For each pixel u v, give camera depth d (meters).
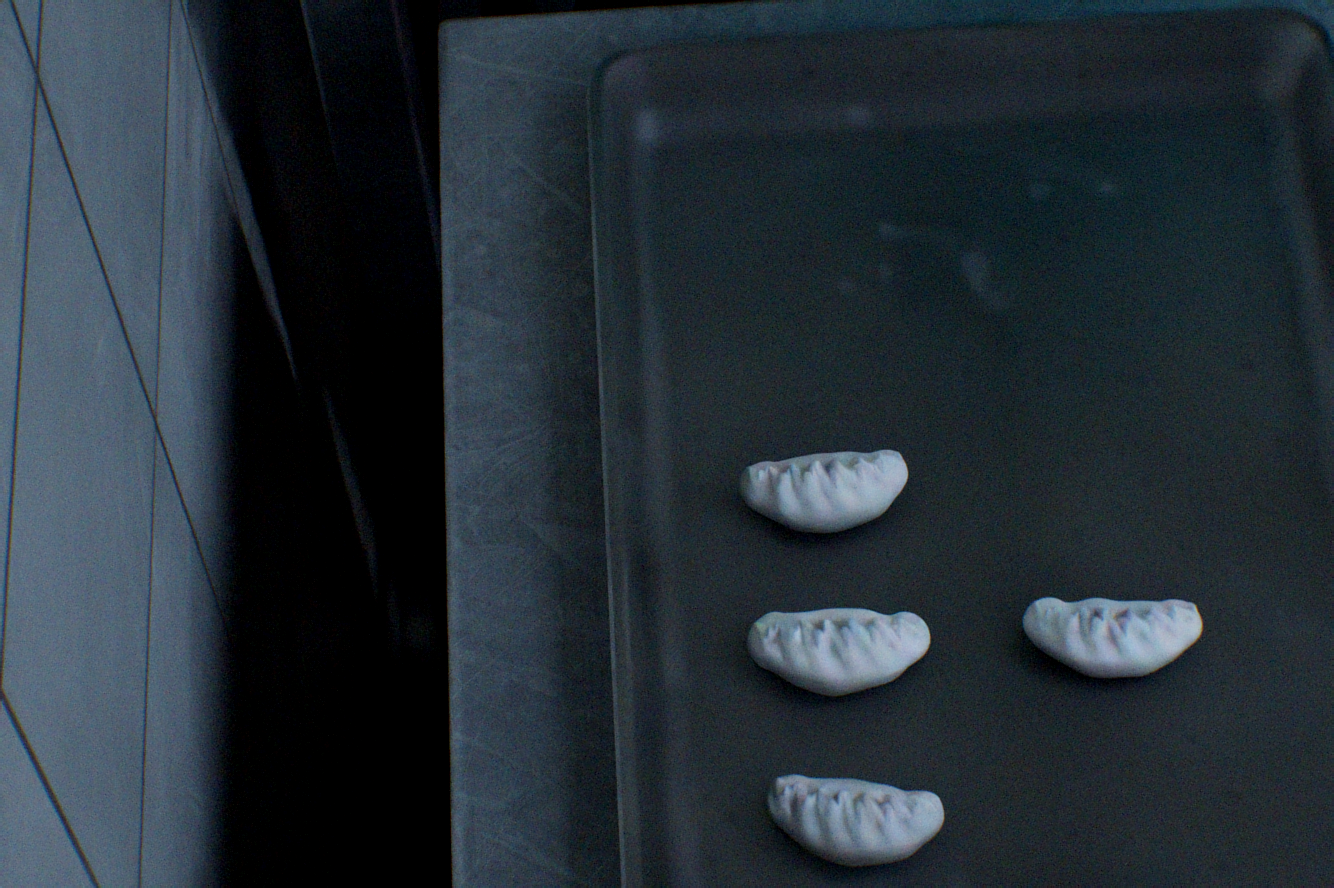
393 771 1.885
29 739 0.878
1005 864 1.025
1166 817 1.031
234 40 1.383
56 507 0.935
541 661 1.067
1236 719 1.047
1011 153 1.161
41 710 0.896
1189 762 1.040
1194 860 1.023
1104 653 1.040
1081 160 1.159
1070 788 1.037
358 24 1.288
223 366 1.290
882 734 1.049
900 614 1.051
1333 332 1.112
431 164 1.415
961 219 1.148
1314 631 1.062
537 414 1.115
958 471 1.097
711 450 1.104
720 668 1.063
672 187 1.159
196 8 1.276
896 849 1.013
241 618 1.298
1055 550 1.080
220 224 1.306
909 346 1.122
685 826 1.033
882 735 1.049
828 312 1.130
